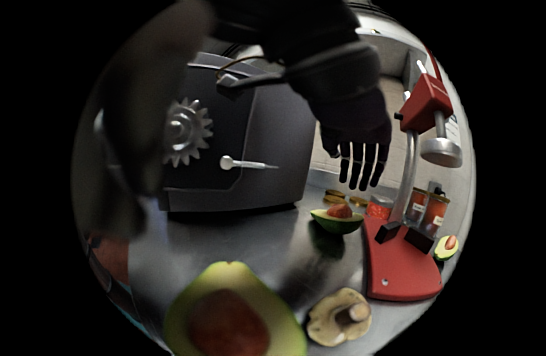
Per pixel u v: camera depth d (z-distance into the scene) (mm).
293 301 58
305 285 75
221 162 121
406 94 84
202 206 147
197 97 93
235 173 143
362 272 78
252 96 125
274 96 161
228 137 127
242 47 856
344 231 135
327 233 168
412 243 76
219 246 112
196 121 84
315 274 88
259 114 158
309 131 222
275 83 61
